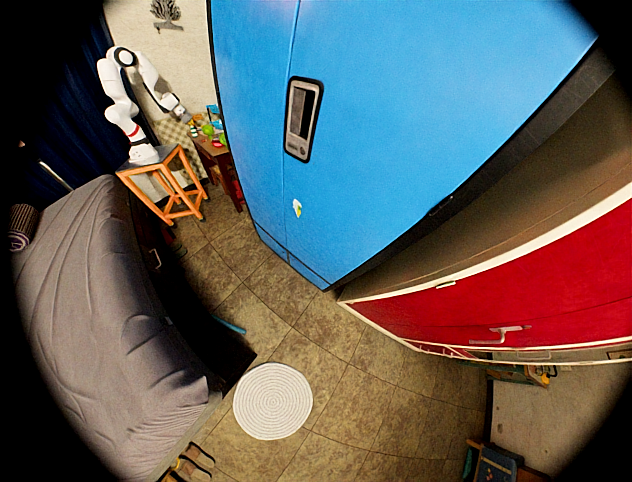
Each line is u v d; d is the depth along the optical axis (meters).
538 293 0.128
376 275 0.721
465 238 0.274
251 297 0.882
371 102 0.146
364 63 0.110
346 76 0.132
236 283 0.895
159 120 0.496
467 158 0.125
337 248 0.469
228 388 0.281
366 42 0.088
